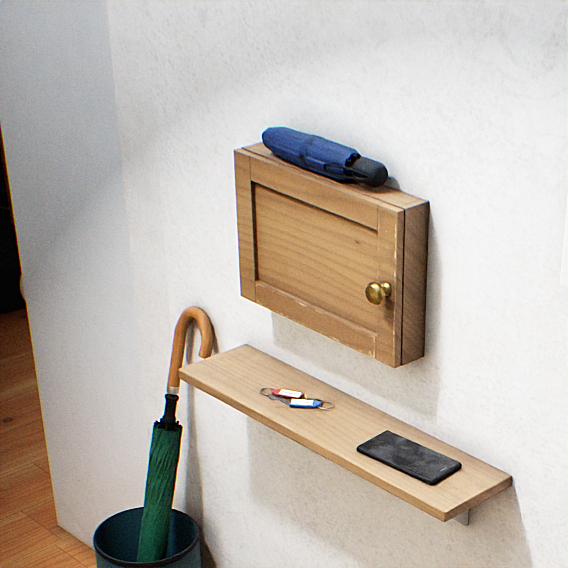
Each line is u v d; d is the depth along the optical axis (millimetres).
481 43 1765
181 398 2604
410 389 2129
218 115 2196
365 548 2377
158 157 2354
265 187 2093
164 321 2541
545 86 1721
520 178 1808
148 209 2436
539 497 2021
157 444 2543
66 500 3388
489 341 1967
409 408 2148
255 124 2141
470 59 1788
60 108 2726
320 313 2106
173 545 2773
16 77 2794
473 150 1846
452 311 1996
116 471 3150
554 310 1856
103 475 3202
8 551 3369
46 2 2617
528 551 2084
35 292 3088
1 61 2810
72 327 3033
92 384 3070
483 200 1869
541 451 1980
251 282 2198
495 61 1761
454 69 1814
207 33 2136
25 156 2890
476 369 2008
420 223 1945
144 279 2533
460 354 2019
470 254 1926
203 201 2313
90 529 3358
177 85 2239
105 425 3102
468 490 2000
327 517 2420
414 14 1825
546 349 1895
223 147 2219
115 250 2788
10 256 4479
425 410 2123
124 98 2356
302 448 2392
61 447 3295
